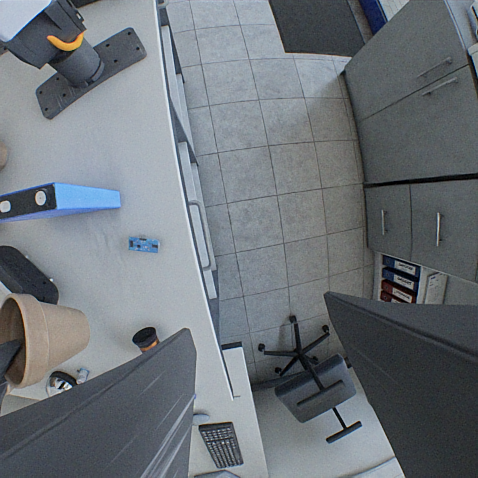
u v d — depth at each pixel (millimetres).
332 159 1172
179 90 957
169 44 602
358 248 1284
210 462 610
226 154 1130
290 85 1078
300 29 1000
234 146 1125
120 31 203
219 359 307
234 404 539
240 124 1105
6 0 59
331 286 1315
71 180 246
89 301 277
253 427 570
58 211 156
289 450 822
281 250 1245
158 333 292
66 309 207
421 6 393
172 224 267
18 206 132
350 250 1281
